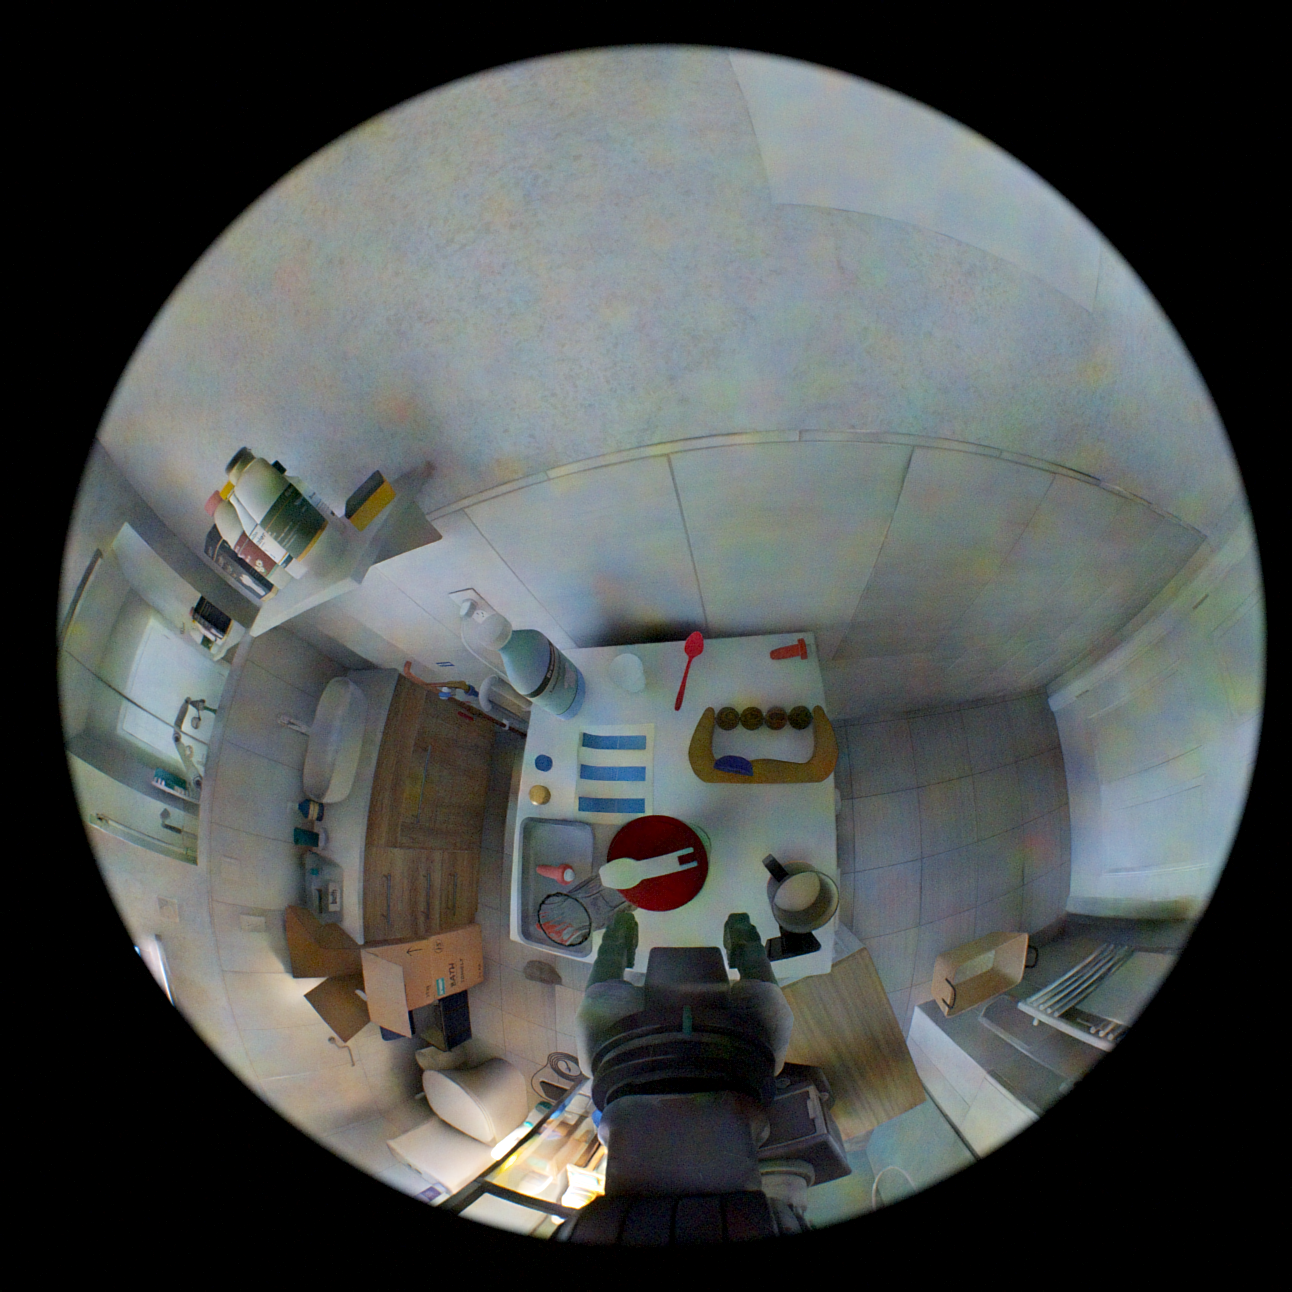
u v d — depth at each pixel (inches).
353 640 32.14
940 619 23.63
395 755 36.40
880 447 11.90
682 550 19.47
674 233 5.32
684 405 11.78
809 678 21.77
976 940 24.28
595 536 18.63
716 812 19.15
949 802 38.58
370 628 29.25
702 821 19.06
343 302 4.47
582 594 23.67
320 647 35.04
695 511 16.81
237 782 18.01
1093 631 21.18
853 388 9.88
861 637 27.20
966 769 39.90
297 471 11.26
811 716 19.49
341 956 21.76
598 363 10.08
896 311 6.29
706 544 18.93
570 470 14.58
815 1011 11.69
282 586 13.69
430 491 15.13
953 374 7.62
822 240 4.68
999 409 7.91
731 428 12.60
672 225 5.03
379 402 9.65
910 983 25.27
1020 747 37.32
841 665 32.45
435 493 15.31
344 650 35.25
